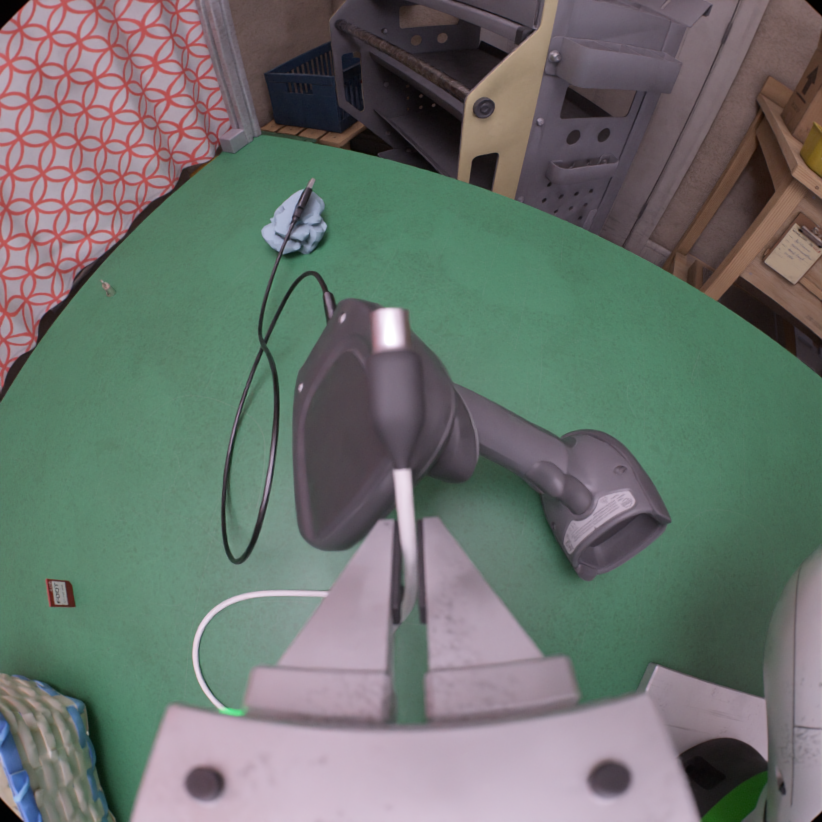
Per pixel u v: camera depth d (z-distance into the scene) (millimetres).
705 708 206
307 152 459
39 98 198
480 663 70
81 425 305
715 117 807
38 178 258
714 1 491
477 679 65
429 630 79
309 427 163
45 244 318
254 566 267
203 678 231
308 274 259
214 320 349
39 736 130
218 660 237
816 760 52
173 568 262
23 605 232
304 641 76
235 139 451
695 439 309
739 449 305
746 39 523
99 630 235
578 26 369
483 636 76
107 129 307
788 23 396
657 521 217
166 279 372
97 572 255
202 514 280
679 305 368
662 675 221
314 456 152
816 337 1142
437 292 361
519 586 265
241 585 261
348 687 65
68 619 235
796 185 476
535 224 404
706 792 142
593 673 238
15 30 120
